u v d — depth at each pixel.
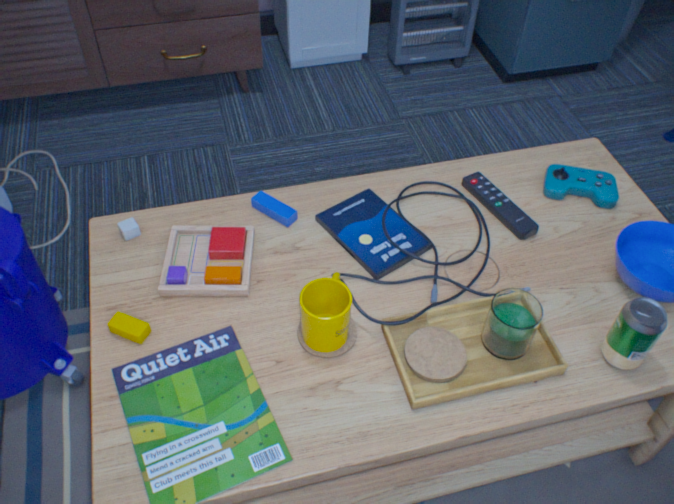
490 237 1.226
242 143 2.129
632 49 2.587
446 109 2.283
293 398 0.986
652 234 1.181
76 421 1.448
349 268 1.165
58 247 1.801
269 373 1.015
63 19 1.908
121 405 0.972
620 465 1.407
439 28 2.433
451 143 2.154
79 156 2.066
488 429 0.959
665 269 1.172
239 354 1.031
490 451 1.285
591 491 1.367
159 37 2.019
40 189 1.958
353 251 1.174
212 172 2.028
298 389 0.997
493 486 1.369
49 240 1.818
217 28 2.047
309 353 1.042
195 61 2.111
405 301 1.117
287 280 1.143
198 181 1.998
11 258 1.260
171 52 2.066
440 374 1.002
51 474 1.365
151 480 0.891
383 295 1.125
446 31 2.445
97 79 2.068
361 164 2.071
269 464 0.910
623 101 2.341
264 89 2.340
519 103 2.318
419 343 1.040
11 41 1.916
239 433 0.940
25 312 1.329
